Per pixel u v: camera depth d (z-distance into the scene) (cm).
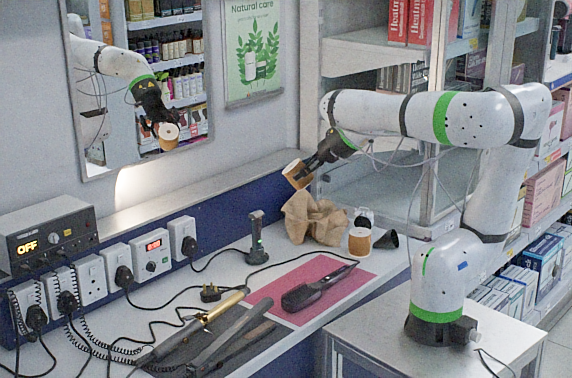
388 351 176.0
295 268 212.5
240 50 224.7
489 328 185.2
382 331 184.3
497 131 150.1
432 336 177.2
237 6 218.9
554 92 319.2
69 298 176.3
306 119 255.2
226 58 221.5
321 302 194.2
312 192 264.1
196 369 161.1
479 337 174.5
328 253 221.9
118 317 188.4
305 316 187.7
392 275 212.9
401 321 188.6
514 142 157.6
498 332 183.4
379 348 177.2
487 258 181.4
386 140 237.2
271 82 239.8
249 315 173.9
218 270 212.2
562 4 330.1
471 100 153.7
